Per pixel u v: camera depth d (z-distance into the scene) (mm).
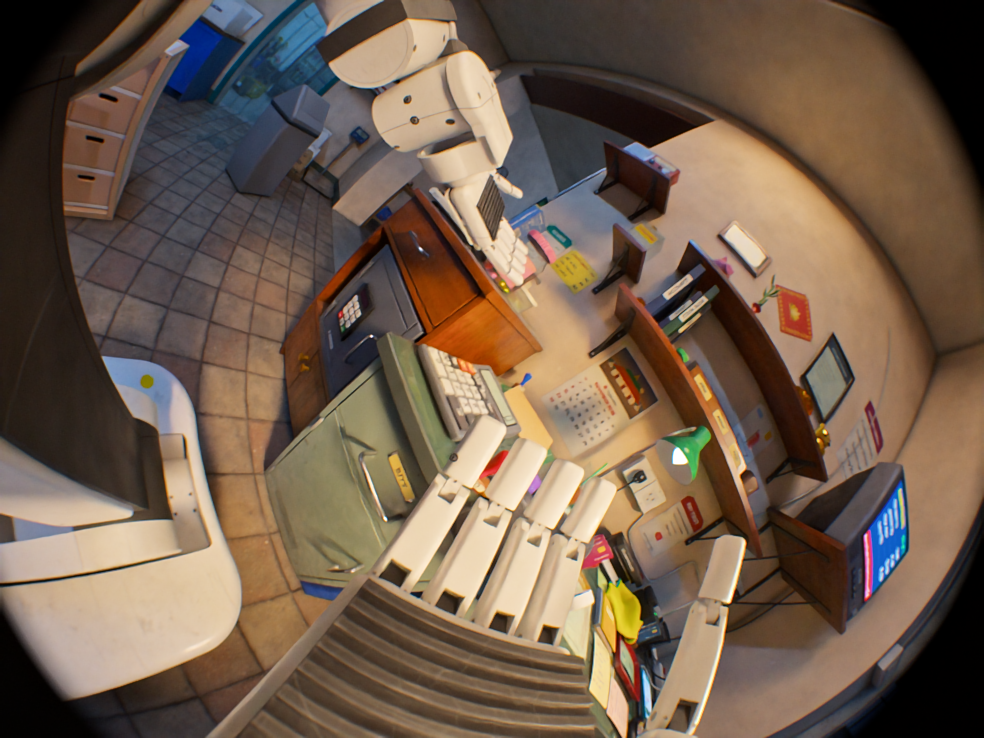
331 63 73
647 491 563
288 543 427
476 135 149
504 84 1519
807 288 351
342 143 1993
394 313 563
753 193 477
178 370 417
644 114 891
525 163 3334
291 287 1135
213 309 623
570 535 83
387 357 321
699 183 623
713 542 416
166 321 405
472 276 467
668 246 685
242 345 716
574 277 836
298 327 817
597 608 287
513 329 618
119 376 120
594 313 783
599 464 681
